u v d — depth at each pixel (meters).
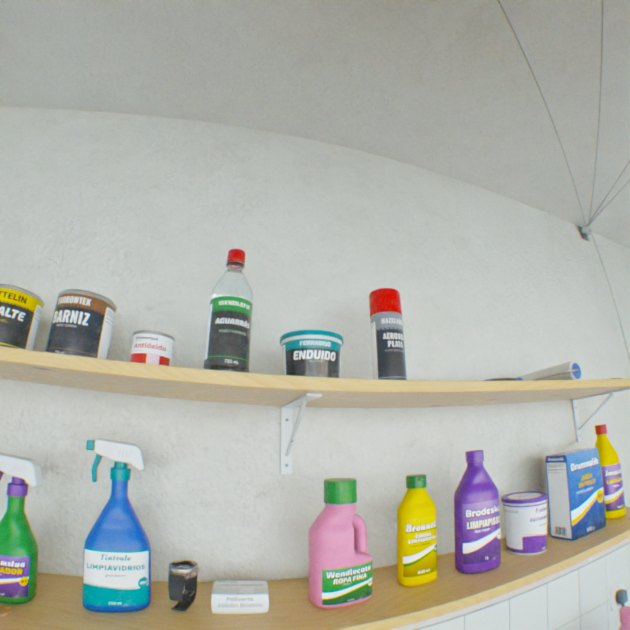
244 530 0.596
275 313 0.772
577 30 0.588
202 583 0.528
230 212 0.827
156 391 0.549
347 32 0.666
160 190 0.791
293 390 0.491
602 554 0.806
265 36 0.671
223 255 0.783
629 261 1.441
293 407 0.686
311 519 0.640
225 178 0.858
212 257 0.773
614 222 1.296
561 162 1.008
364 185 0.990
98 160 0.767
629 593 0.781
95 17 0.569
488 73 0.740
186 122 0.889
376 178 1.016
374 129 0.956
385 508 0.689
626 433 1.010
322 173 0.958
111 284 0.680
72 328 0.464
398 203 1.005
